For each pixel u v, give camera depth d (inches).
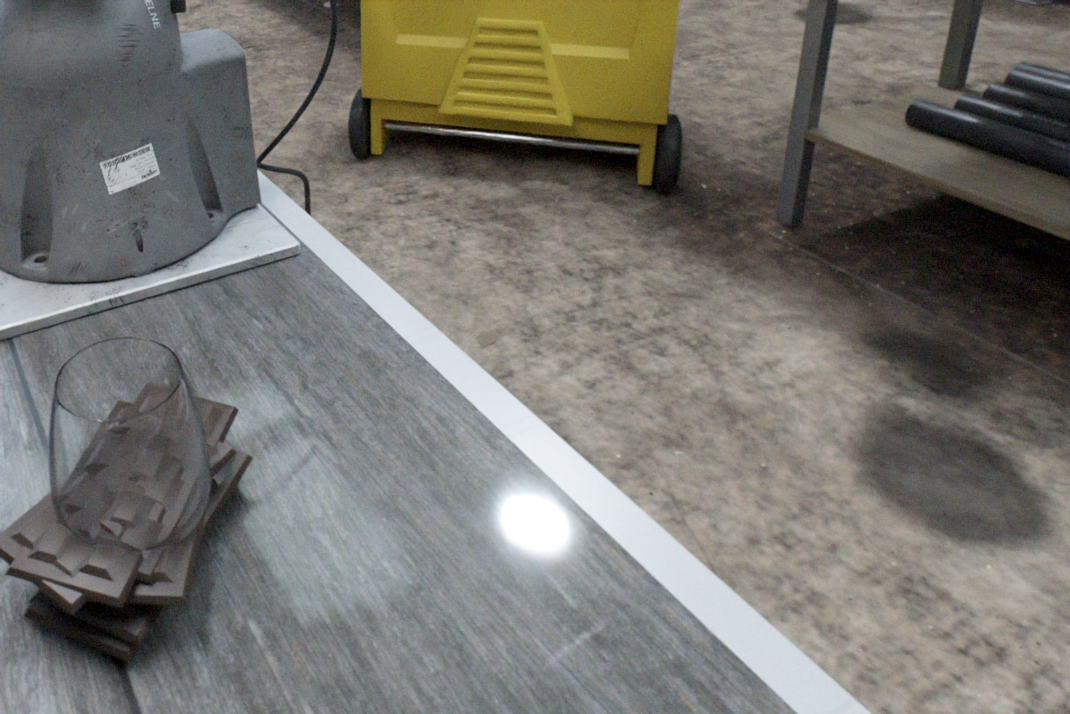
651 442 59.19
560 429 60.79
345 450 22.24
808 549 50.91
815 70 78.31
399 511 20.39
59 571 17.51
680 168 95.05
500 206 89.81
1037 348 65.42
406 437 22.53
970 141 74.89
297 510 20.59
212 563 19.39
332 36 31.93
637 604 17.88
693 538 52.07
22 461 22.57
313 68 131.32
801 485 55.15
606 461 57.91
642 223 85.10
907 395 61.78
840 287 73.78
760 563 50.26
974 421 59.18
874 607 47.39
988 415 59.60
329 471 21.63
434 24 92.63
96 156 28.92
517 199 90.94
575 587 18.32
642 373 65.52
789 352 66.68
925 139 77.02
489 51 90.20
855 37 129.50
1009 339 66.53
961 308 70.26
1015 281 73.09
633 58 85.32
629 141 89.20
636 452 58.46
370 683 16.71
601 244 82.11
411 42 93.57
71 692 16.90
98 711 16.54
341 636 17.63
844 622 46.72
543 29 87.87
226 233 31.64
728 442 58.78
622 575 18.51
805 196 82.62
